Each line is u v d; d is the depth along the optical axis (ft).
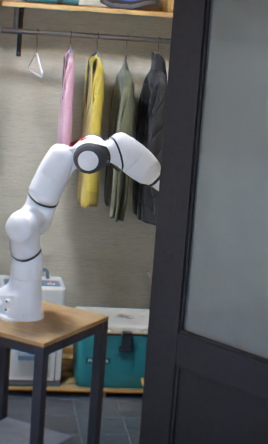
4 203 18.264
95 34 17.092
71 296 18.657
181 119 10.035
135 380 17.362
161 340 10.334
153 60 17.277
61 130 16.915
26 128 18.136
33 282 12.988
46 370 12.386
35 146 18.200
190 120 9.963
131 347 17.213
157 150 16.752
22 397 16.994
